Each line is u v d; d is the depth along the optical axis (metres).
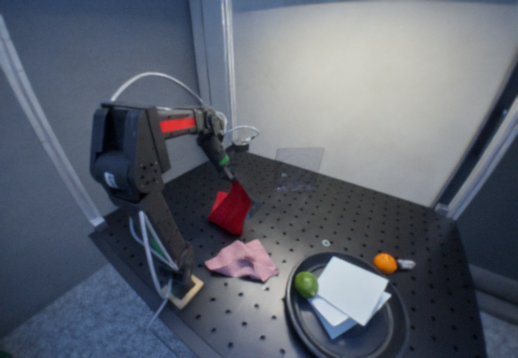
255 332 0.419
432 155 0.861
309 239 0.649
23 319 0.941
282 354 0.393
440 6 0.611
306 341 0.373
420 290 0.491
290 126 1.220
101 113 0.252
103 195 1.170
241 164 1.097
